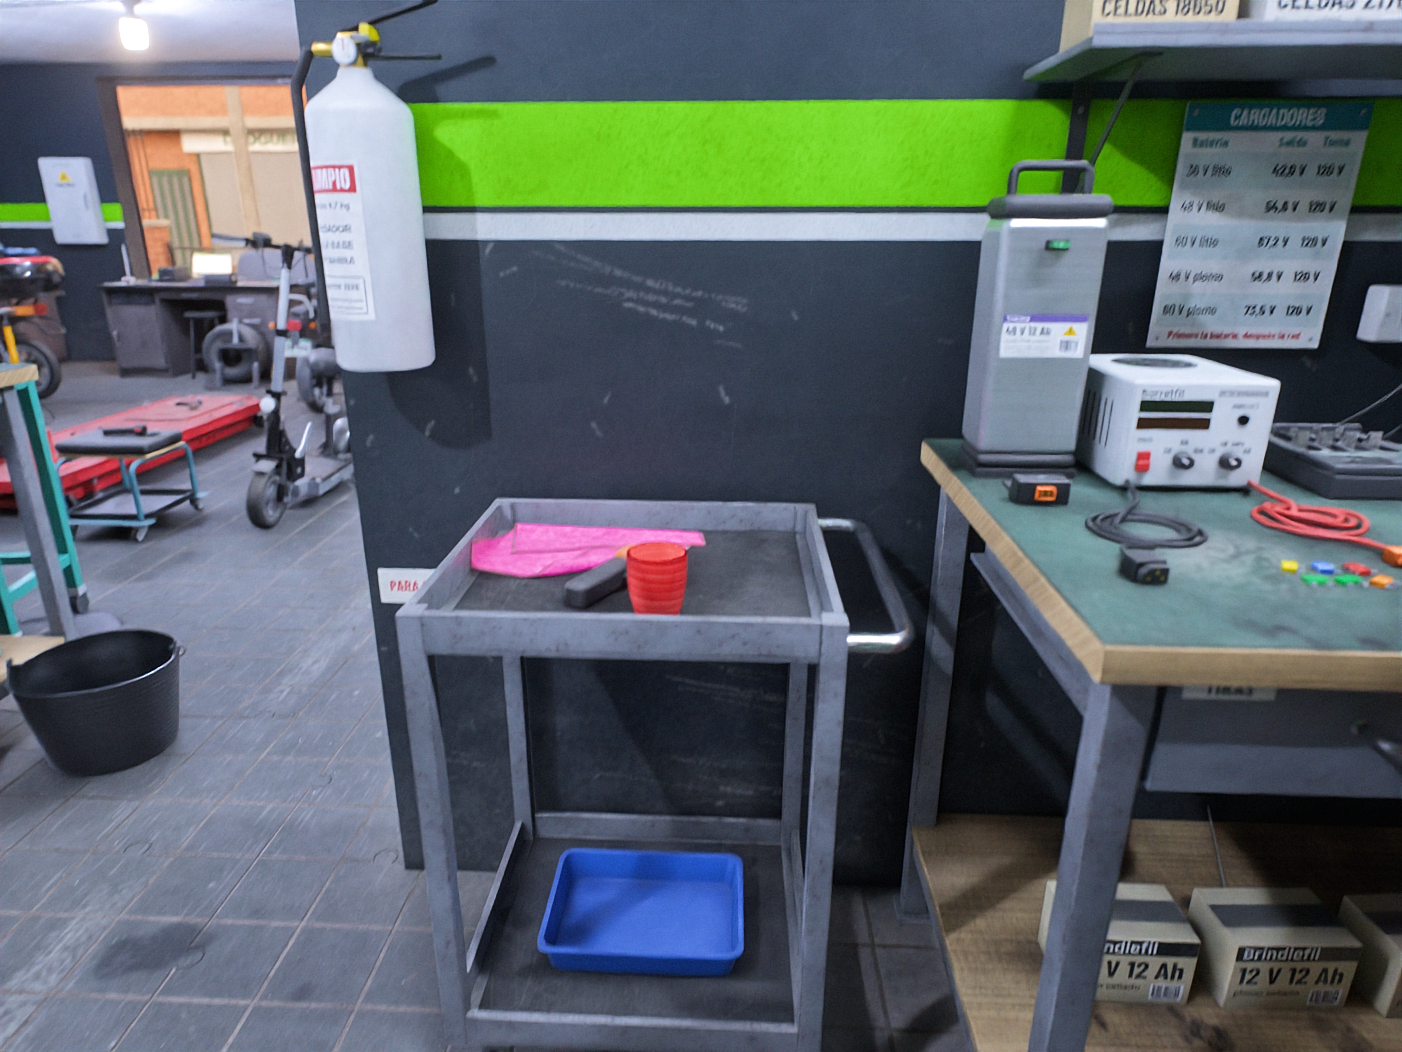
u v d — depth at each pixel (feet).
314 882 5.433
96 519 11.335
